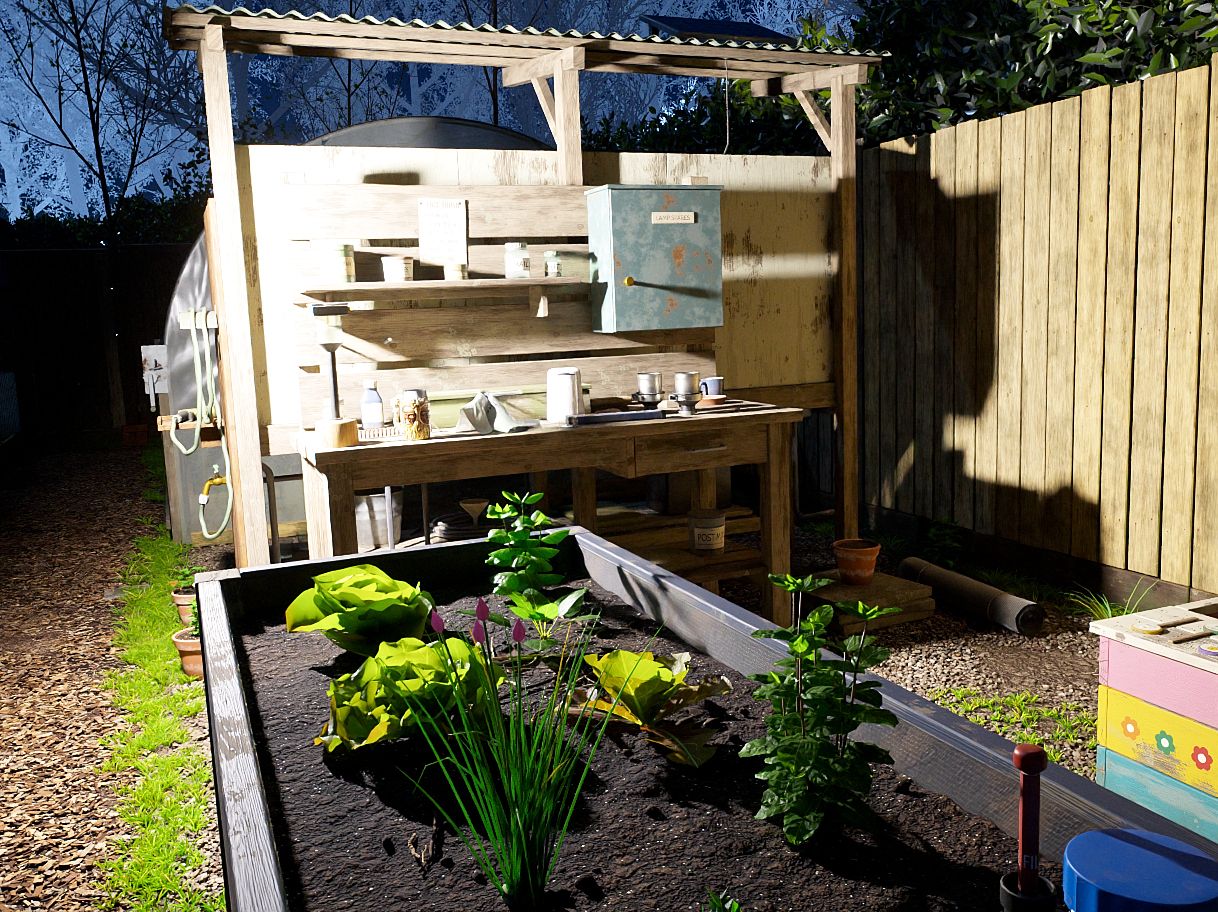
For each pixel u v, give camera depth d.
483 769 0.724
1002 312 4.082
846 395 4.229
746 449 3.272
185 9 3.165
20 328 9.686
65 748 2.885
